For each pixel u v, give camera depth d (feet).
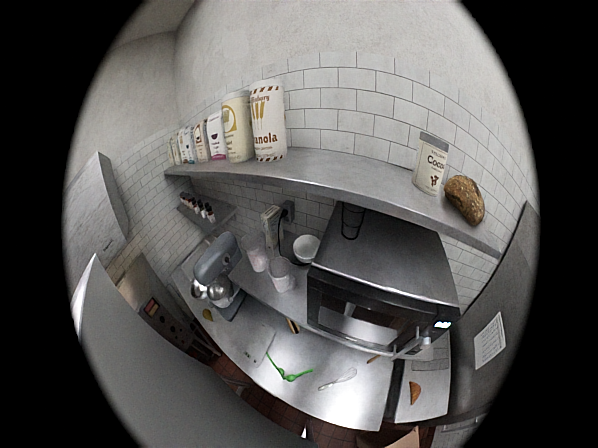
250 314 3.194
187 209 3.612
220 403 1.082
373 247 1.249
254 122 1.339
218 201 3.752
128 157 1.642
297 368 2.319
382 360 2.168
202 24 1.113
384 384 1.771
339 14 0.792
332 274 1.089
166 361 0.803
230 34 1.289
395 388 1.763
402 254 1.147
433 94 0.807
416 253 1.129
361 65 1.107
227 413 0.961
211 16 0.999
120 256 1.698
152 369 0.454
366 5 0.568
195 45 1.479
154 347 0.751
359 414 1.453
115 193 1.205
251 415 1.354
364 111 1.397
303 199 2.468
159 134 2.539
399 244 1.243
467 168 0.874
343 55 1.124
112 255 0.906
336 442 2.055
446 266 0.932
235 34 1.284
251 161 1.643
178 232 4.085
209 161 2.111
